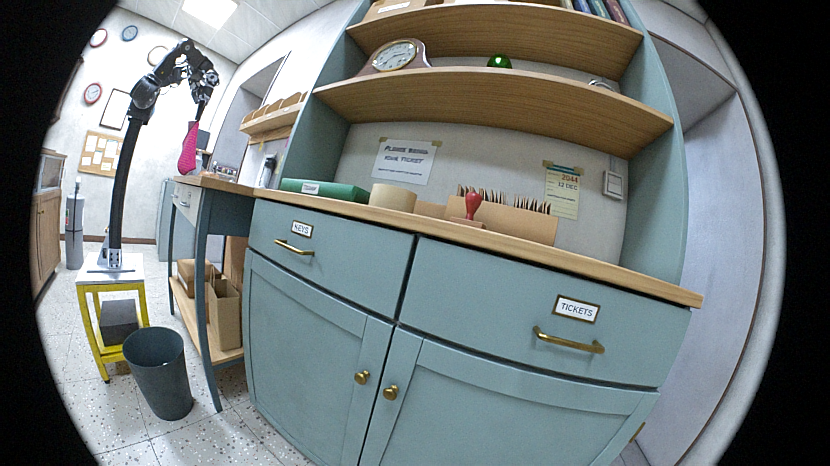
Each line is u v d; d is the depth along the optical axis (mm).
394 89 484
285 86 1045
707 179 392
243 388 658
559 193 479
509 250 260
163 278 1073
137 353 302
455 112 534
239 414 519
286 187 497
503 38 440
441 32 489
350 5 905
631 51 226
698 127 376
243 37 1260
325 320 388
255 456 382
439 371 294
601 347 181
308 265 402
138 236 1270
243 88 1567
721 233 307
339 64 583
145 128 1013
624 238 394
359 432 350
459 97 458
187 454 228
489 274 274
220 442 355
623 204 399
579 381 214
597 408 188
